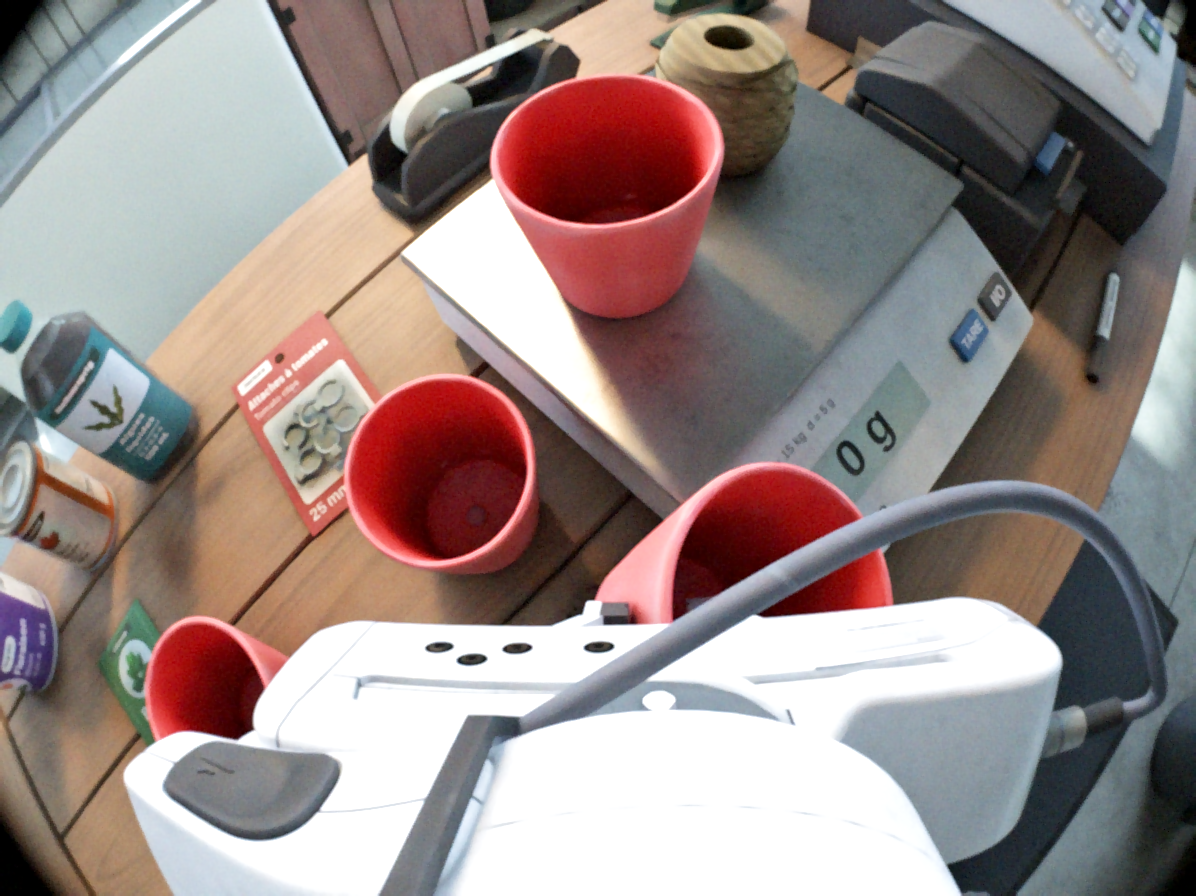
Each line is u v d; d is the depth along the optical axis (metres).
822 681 0.142
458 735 0.076
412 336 0.486
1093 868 0.946
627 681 0.094
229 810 0.067
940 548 0.400
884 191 0.381
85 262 1.109
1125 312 0.454
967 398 0.383
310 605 0.416
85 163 0.951
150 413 0.413
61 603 0.424
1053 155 0.388
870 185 0.383
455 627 0.183
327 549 0.430
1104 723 0.113
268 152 1.373
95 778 0.365
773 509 0.272
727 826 0.056
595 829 0.056
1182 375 1.380
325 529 0.435
